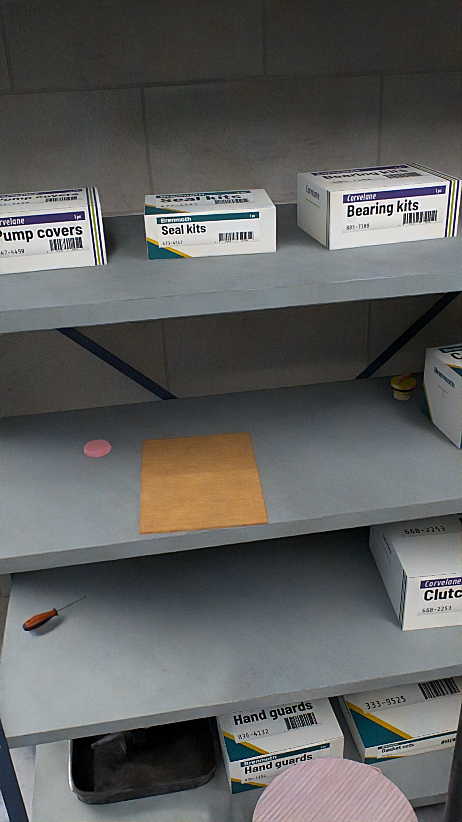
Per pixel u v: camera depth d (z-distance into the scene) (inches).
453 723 68.13
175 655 58.95
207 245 45.37
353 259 44.17
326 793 57.16
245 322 62.37
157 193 56.30
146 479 52.25
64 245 43.96
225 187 56.94
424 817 68.88
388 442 56.03
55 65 51.16
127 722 53.98
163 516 48.52
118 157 54.64
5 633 61.69
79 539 46.96
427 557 59.89
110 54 51.41
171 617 62.68
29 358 60.67
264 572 67.28
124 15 50.45
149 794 65.00
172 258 45.57
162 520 48.15
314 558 68.74
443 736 67.67
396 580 61.14
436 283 41.85
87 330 60.39
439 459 53.70
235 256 45.53
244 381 64.93
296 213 54.51
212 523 47.68
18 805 56.00
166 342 62.02
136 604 64.21
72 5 49.67
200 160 55.71
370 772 58.55
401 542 61.67
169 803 64.72
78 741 70.42
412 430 57.48
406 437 56.58
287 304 40.94
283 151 56.41
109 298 39.60
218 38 52.07
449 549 60.66
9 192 54.50
